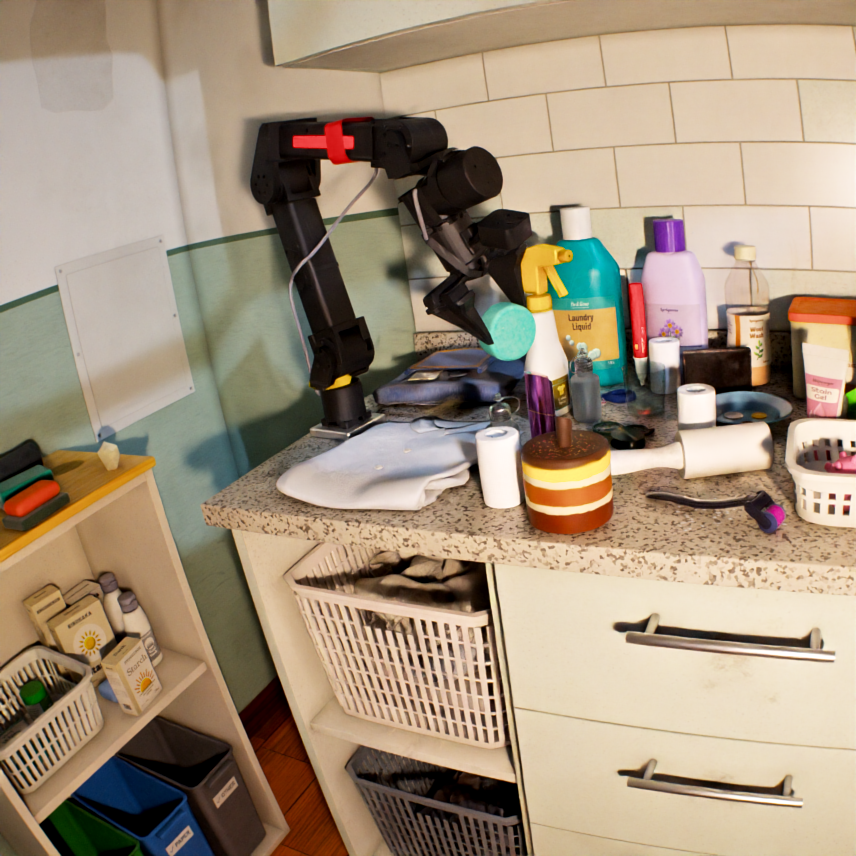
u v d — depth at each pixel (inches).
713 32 36.15
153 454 57.77
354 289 54.16
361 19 32.98
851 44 32.98
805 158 37.36
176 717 55.44
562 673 30.80
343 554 44.20
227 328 60.88
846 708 25.80
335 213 52.08
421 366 46.01
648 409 39.21
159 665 49.01
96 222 49.52
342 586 44.04
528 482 27.88
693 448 29.67
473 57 42.60
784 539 25.15
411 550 30.24
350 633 38.49
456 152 30.45
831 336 35.44
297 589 38.24
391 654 41.43
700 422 31.95
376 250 52.04
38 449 46.90
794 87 35.72
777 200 39.19
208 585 64.46
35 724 36.44
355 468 35.38
